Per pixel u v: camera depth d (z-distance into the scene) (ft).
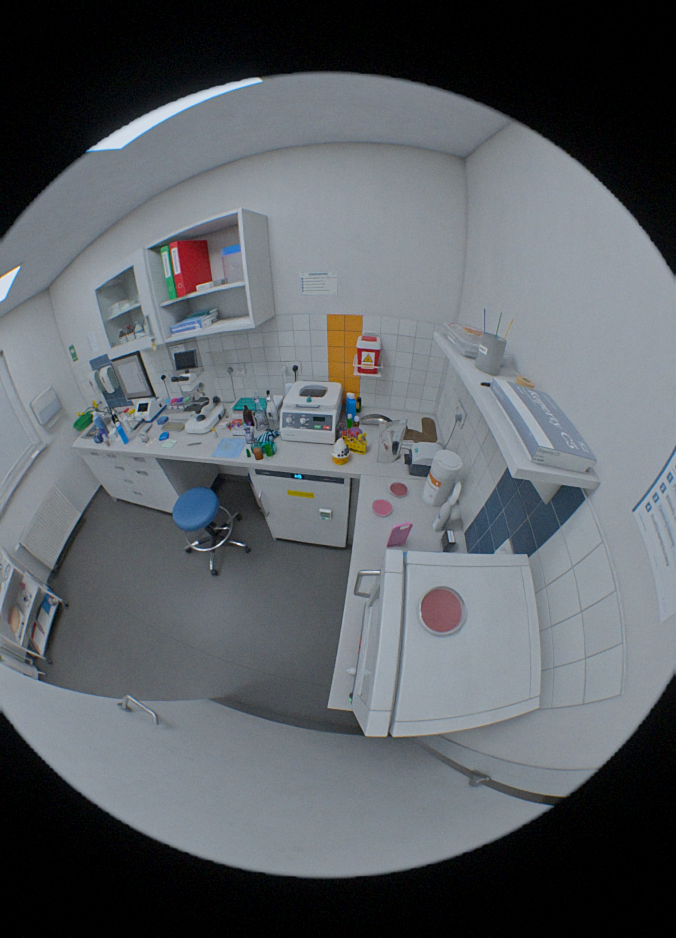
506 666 0.925
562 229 0.552
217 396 5.236
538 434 1.006
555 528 1.312
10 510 3.155
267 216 2.640
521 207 0.848
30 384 3.545
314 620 4.989
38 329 3.085
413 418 4.975
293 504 4.991
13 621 1.820
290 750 1.721
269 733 2.201
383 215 2.458
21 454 3.745
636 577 0.451
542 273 1.110
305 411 4.184
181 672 3.878
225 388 5.472
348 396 4.821
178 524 4.819
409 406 5.083
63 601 4.145
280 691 3.843
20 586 2.830
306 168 1.851
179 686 3.619
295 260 3.288
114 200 1.126
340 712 3.512
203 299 3.859
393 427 3.681
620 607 0.492
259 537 6.499
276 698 3.725
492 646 1.040
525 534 1.707
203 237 2.846
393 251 2.932
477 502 2.817
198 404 4.666
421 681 0.980
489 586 1.314
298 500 4.864
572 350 1.067
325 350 4.515
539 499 1.573
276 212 2.580
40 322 3.042
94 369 5.263
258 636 4.703
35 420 4.109
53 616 3.529
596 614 0.669
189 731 1.413
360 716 1.083
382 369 4.603
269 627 4.862
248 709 3.224
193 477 6.405
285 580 5.668
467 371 1.771
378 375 4.284
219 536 6.075
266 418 4.969
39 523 4.297
